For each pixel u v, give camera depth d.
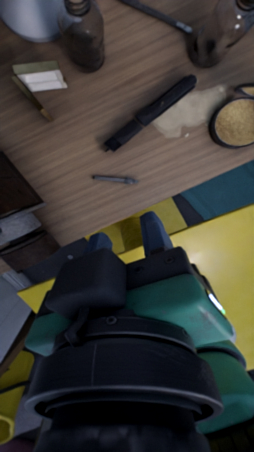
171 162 0.298
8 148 0.281
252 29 0.252
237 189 1.128
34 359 1.462
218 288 0.368
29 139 0.279
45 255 0.260
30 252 0.252
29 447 1.704
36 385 0.060
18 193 0.228
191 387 0.055
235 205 1.159
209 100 0.274
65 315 0.082
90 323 0.072
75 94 0.265
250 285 0.369
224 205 1.153
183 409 0.059
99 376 0.053
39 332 0.092
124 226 1.027
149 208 1.136
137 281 0.090
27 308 1.105
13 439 1.719
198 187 1.114
